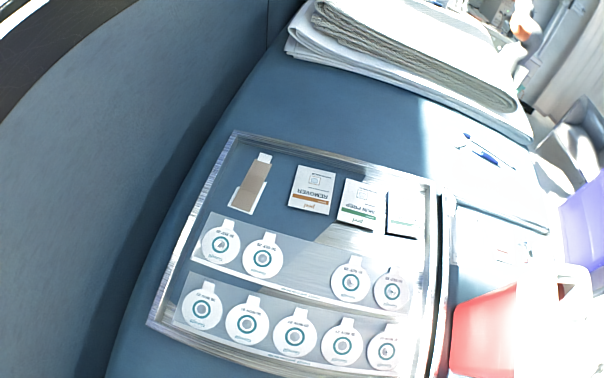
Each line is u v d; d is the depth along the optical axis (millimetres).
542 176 1604
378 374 220
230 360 207
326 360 227
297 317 249
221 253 279
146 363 205
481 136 446
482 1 1369
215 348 212
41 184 175
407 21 457
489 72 419
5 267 129
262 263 277
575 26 1095
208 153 355
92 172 253
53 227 199
